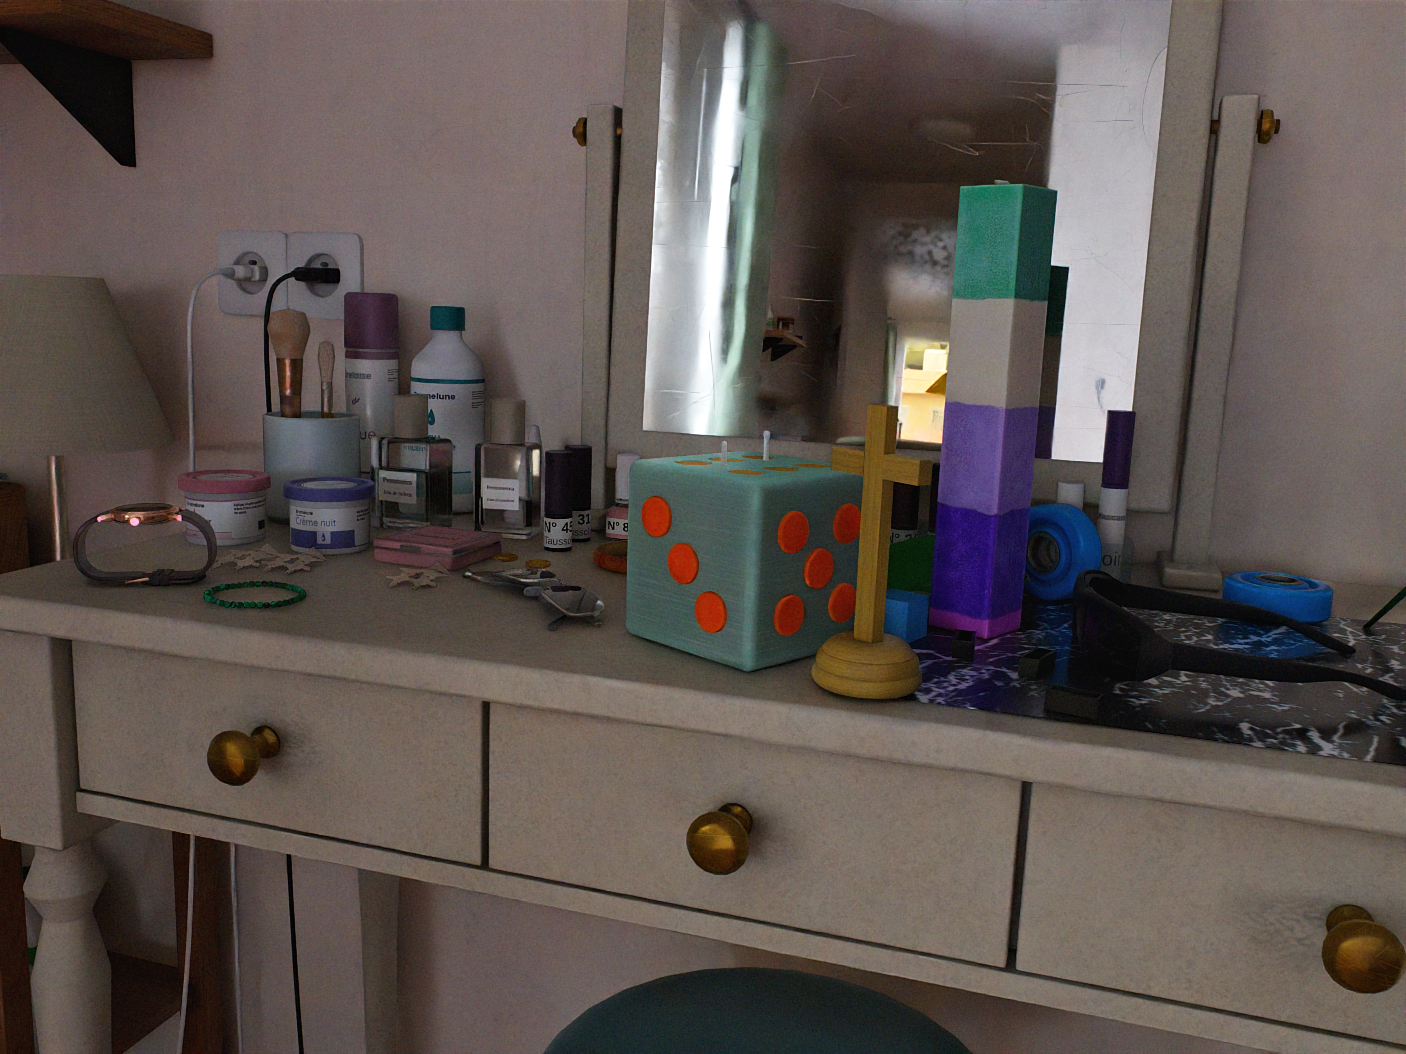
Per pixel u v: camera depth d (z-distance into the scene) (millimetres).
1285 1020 557
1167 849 561
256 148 1144
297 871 1266
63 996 787
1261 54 874
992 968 598
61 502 1115
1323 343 891
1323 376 895
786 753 612
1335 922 539
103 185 1204
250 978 1309
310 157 1127
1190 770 523
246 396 1191
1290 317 896
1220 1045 997
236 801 727
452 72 1070
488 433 1116
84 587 747
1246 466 921
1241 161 825
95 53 1128
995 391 677
